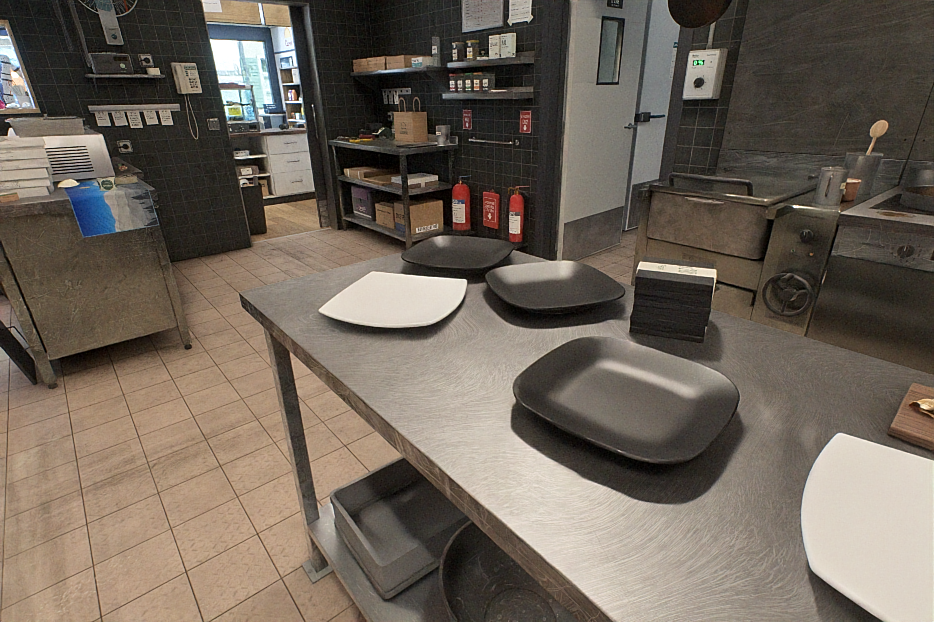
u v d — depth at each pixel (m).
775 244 1.917
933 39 1.952
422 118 4.454
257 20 6.222
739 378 0.767
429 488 1.507
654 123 4.667
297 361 2.675
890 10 2.021
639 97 4.429
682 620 0.423
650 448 0.600
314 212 6.052
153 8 3.750
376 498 1.458
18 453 2.036
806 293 1.881
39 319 2.364
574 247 4.039
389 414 0.701
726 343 0.872
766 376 0.771
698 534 0.503
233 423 2.182
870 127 2.162
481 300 1.075
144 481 1.867
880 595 0.420
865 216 1.660
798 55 2.286
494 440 0.644
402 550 1.179
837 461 0.564
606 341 0.820
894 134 2.109
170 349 2.837
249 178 6.491
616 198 4.260
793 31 2.277
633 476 0.579
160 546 1.596
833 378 0.762
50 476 1.907
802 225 1.830
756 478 0.573
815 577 0.458
